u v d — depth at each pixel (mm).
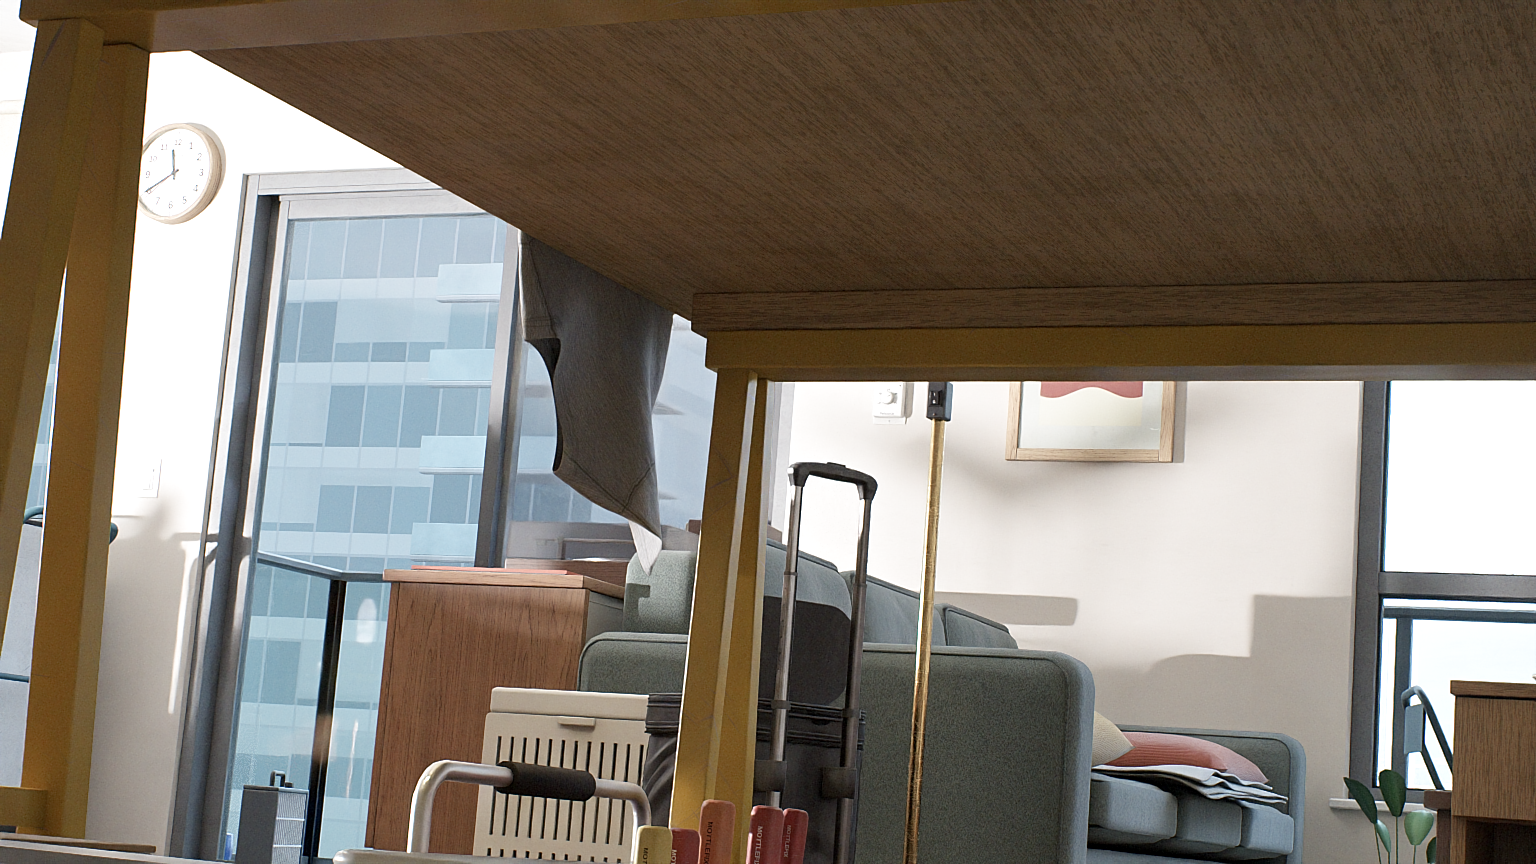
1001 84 1672
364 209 7154
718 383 2353
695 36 1622
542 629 4325
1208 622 5887
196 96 7341
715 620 2295
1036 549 6084
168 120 7365
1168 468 5993
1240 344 2161
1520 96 1613
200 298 7201
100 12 1431
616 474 2332
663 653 4115
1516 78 1578
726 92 1738
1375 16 1486
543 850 3719
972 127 1775
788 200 2015
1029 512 6108
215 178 7230
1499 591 5695
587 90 1759
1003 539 6122
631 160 1932
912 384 6290
